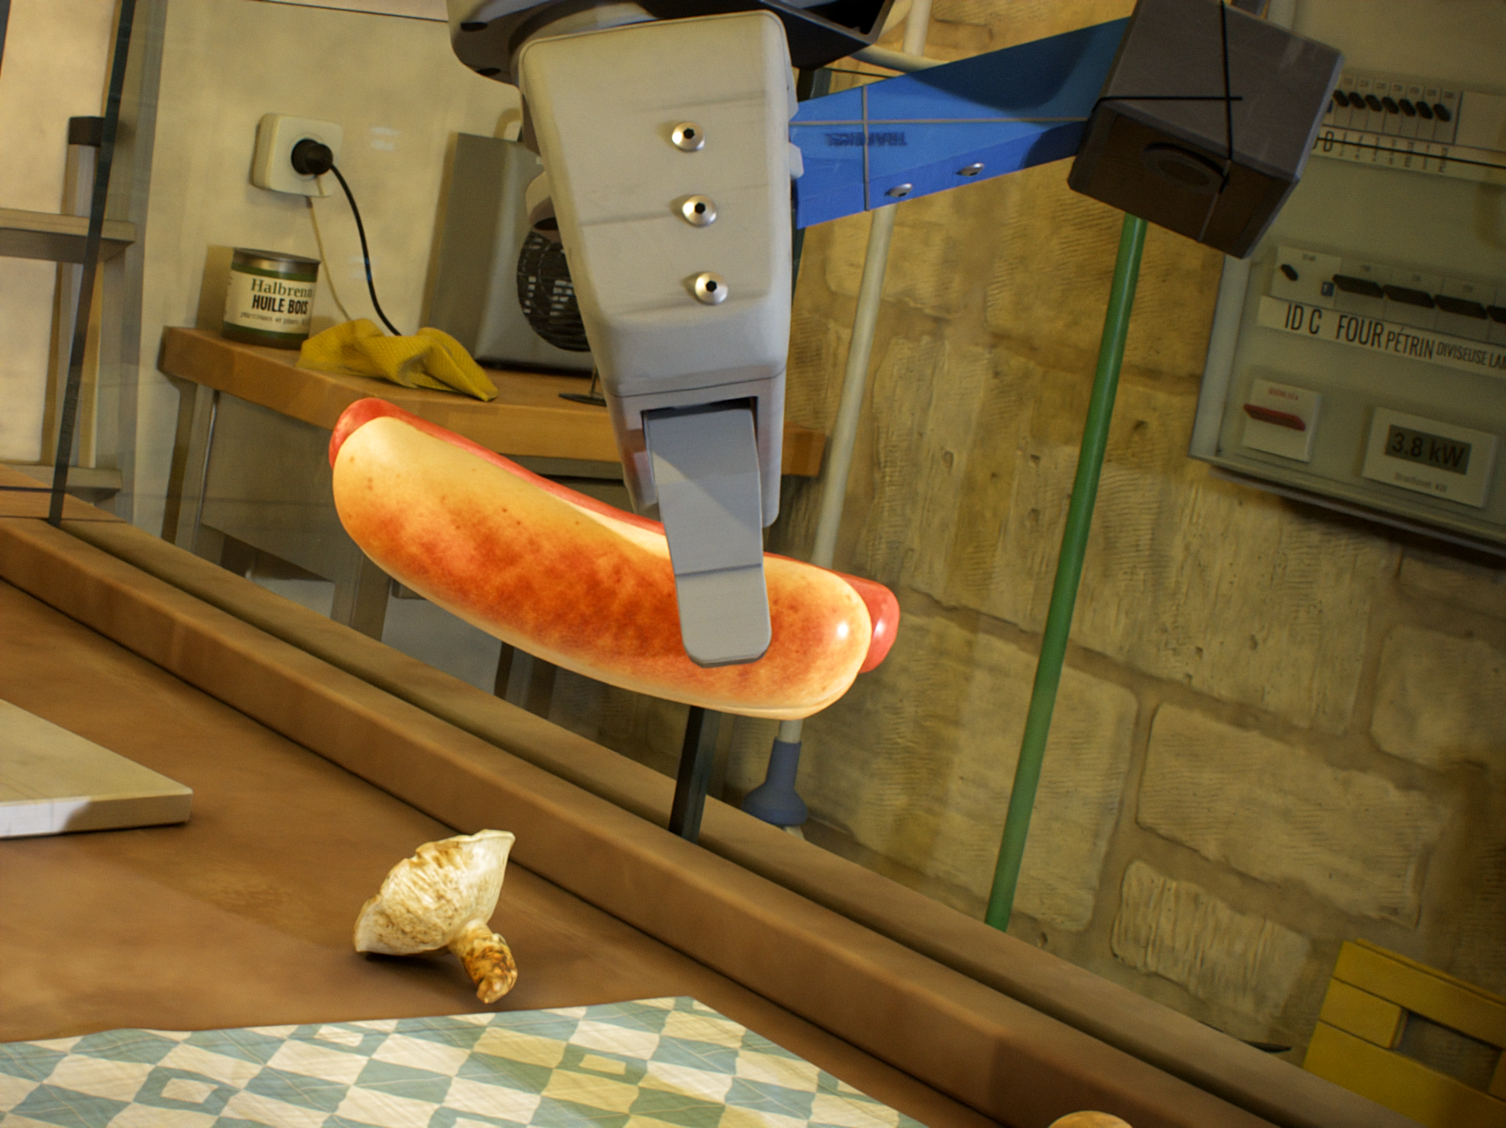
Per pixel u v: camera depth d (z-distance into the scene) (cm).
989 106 58.5
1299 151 55.7
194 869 98.8
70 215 271.7
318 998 87.1
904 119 58.8
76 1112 73.8
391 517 57.7
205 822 105.2
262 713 122.0
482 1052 84.0
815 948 92.0
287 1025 83.5
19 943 87.4
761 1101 83.4
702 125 50.4
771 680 56.5
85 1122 73.2
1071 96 58.3
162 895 95.1
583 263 49.9
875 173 58.7
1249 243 60.6
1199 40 56.3
